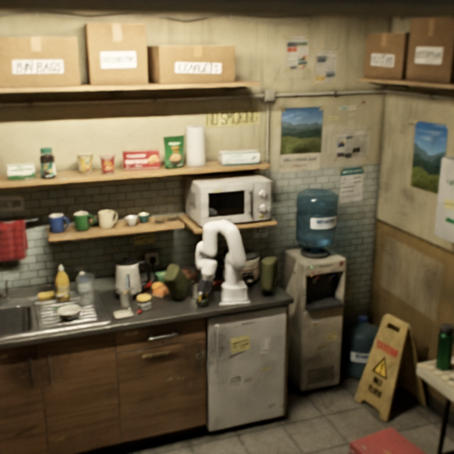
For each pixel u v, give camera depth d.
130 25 3.152
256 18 3.650
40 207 3.524
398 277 4.159
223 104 3.726
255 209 3.592
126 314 3.372
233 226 3.336
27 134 3.392
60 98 3.398
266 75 3.769
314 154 4.031
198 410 3.605
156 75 3.312
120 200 3.673
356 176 4.187
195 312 3.398
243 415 3.714
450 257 3.642
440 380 2.923
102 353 3.294
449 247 3.642
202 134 3.578
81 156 3.377
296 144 3.966
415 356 3.847
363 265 4.417
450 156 3.417
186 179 3.696
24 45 2.987
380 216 4.287
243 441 3.643
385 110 4.106
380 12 0.301
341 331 4.097
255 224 3.597
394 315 4.250
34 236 3.559
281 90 3.829
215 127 3.749
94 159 3.553
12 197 3.455
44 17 3.261
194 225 3.578
